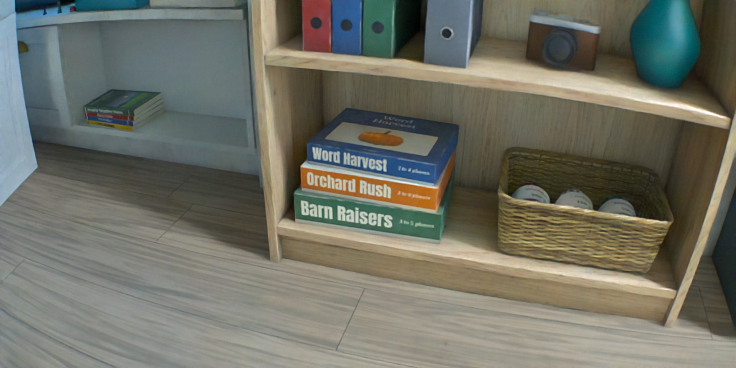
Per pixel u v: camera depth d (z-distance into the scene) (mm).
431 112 1208
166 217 1278
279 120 1042
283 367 896
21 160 1388
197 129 1481
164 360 884
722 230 1153
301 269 1133
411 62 905
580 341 967
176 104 1585
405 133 1105
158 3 1240
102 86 1600
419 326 999
